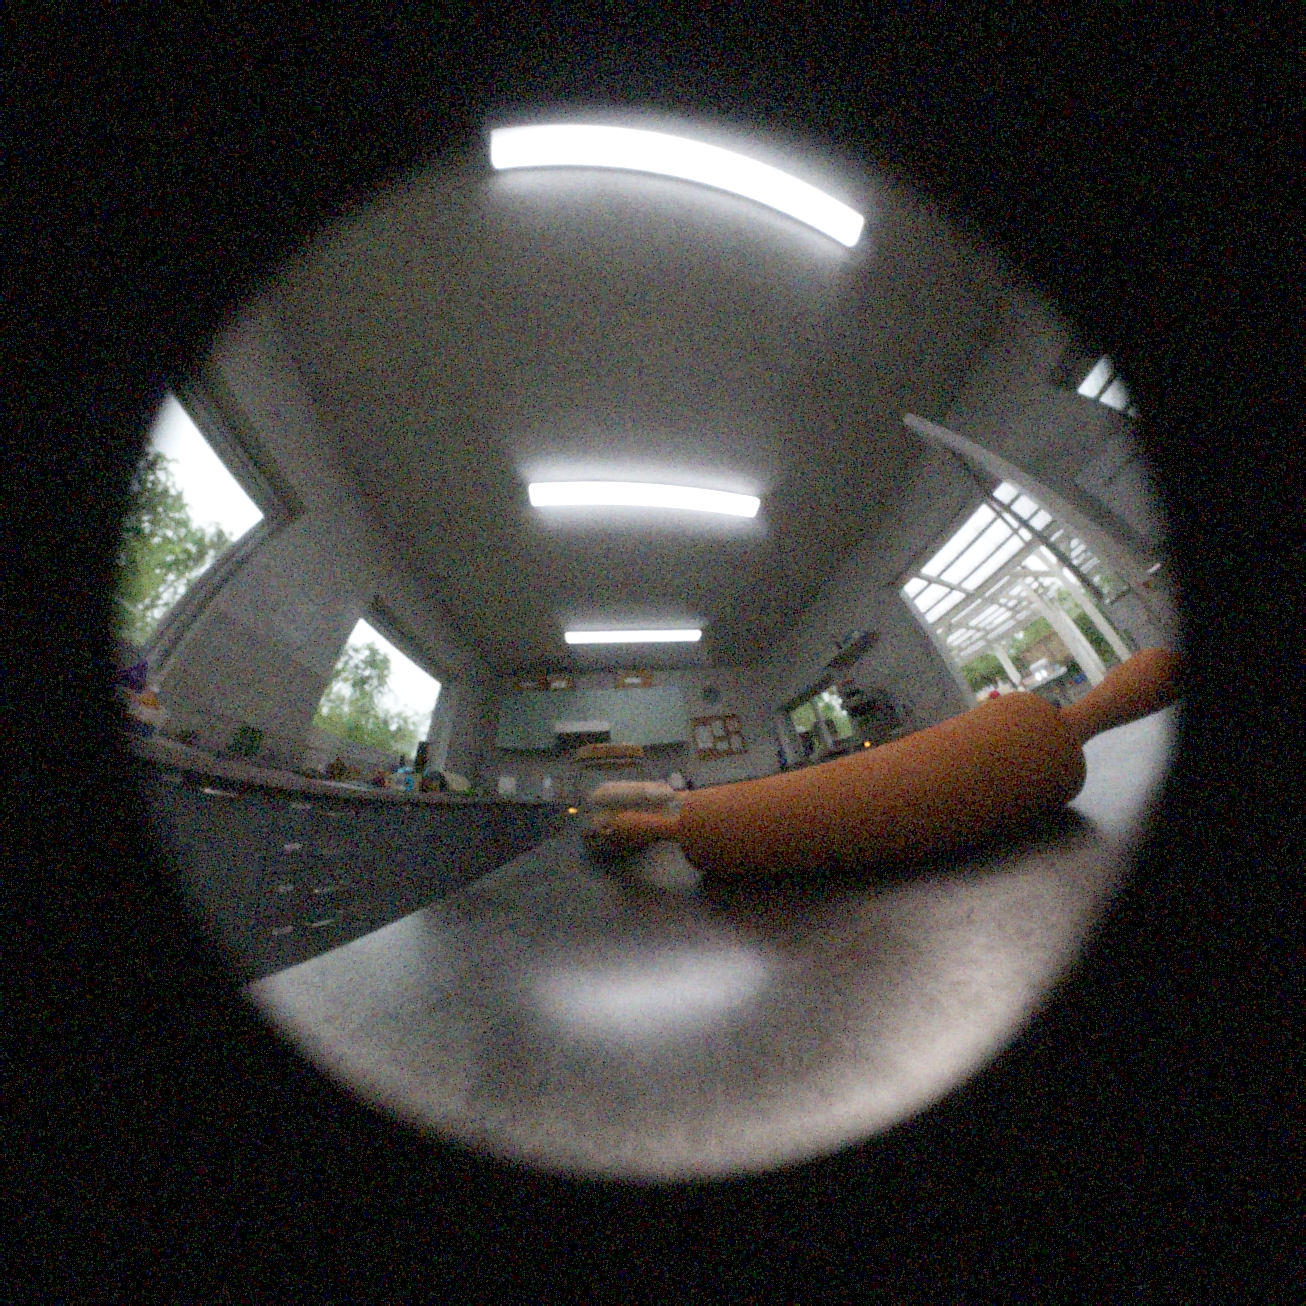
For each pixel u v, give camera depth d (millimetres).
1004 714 62
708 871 139
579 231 325
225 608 338
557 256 394
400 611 1498
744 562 1980
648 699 2951
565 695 2857
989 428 580
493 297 473
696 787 2703
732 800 147
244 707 404
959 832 59
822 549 1874
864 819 88
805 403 947
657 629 2697
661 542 1761
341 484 828
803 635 2672
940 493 1015
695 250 407
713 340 729
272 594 547
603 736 2761
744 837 124
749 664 3716
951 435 457
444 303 429
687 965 55
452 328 525
